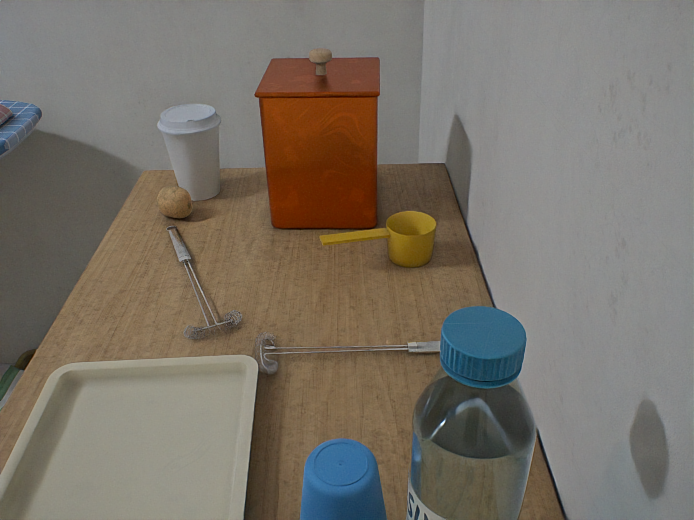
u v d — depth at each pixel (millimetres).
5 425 610
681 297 332
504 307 712
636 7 374
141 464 563
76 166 1517
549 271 549
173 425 600
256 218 939
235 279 807
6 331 1779
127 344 706
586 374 469
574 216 485
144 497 534
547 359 561
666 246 346
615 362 417
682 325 332
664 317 351
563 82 502
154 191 1020
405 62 1398
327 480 429
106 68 1395
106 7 1327
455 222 916
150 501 530
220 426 598
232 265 834
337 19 1347
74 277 1686
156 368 644
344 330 718
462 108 935
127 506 527
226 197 997
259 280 804
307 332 716
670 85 338
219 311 752
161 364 644
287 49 1379
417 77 1416
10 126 1225
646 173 367
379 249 860
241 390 637
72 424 603
